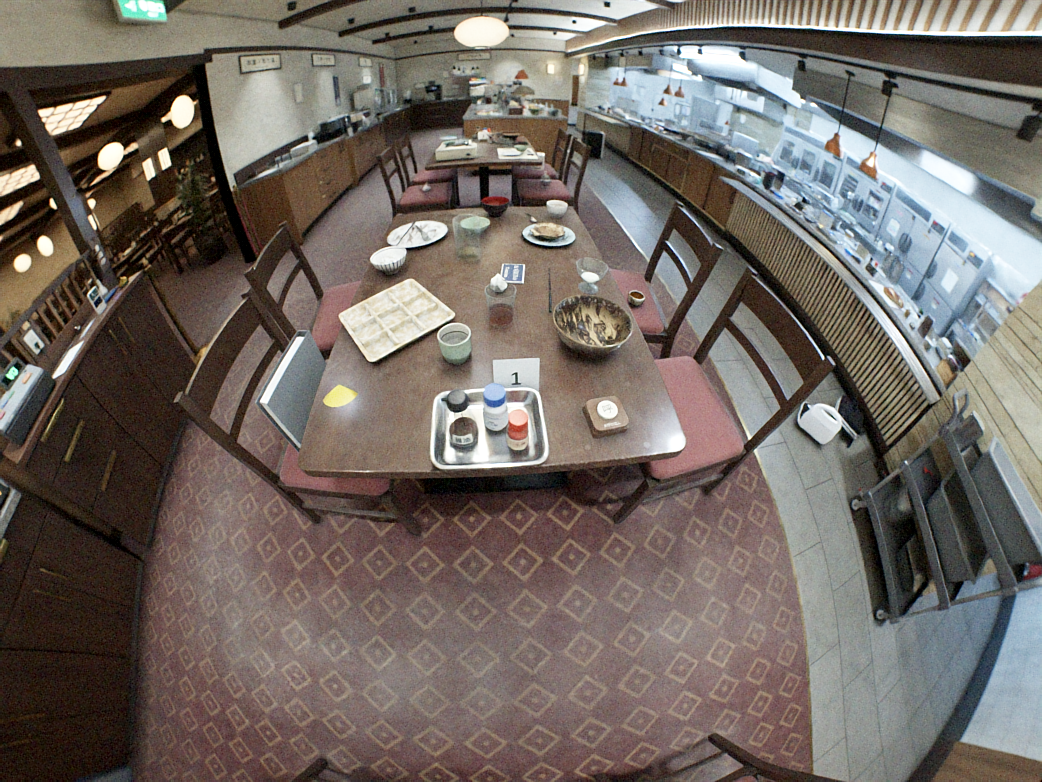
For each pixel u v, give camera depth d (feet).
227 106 4.863
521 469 1.969
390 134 16.564
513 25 13.893
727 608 3.052
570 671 2.778
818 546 3.317
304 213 8.924
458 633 3.085
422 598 3.336
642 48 10.035
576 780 1.710
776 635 2.606
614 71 17.639
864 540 3.105
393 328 2.670
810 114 11.407
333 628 2.945
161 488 3.651
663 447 2.028
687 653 2.754
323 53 8.765
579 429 2.123
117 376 2.642
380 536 3.802
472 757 1.988
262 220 8.086
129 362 2.950
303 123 9.691
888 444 3.710
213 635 2.367
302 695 2.214
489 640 3.043
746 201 7.869
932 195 4.570
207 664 1.994
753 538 3.628
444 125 23.806
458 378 2.385
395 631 3.037
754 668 2.372
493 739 2.184
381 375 2.398
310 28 6.672
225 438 2.192
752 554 3.479
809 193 9.563
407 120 19.993
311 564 3.448
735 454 3.003
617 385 2.355
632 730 2.153
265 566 3.305
